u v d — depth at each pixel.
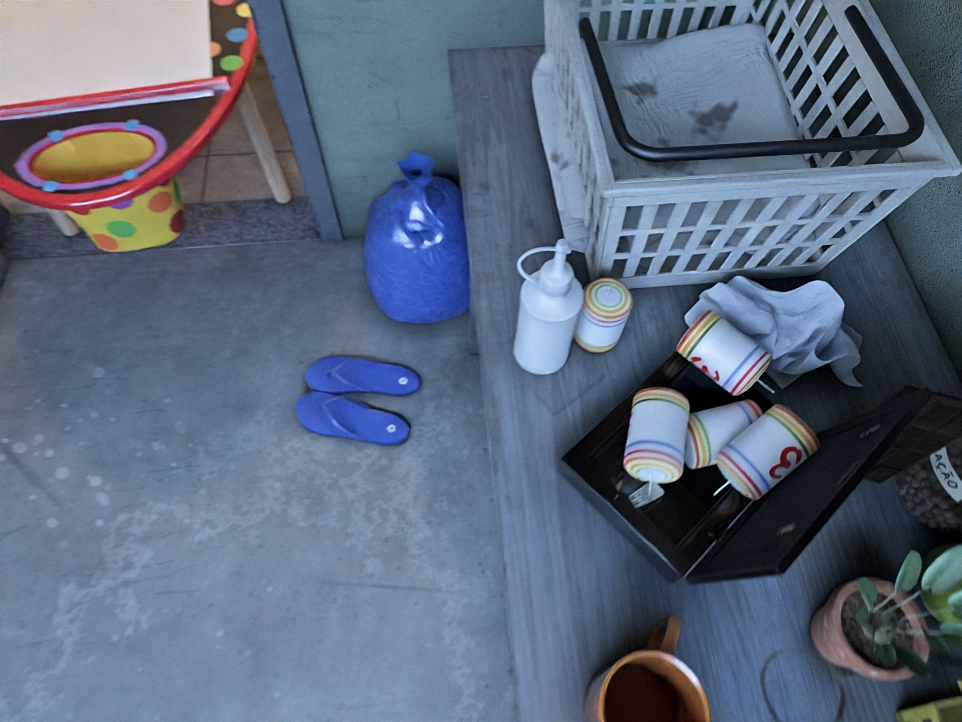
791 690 0.568
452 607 1.350
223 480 1.462
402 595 1.359
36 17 1.469
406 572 1.379
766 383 0.701
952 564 0.485
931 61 0.726
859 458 0.477
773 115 0.789
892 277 0.767
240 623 1.329
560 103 0.803
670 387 0.681
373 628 1.329
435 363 1.603
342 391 1.549
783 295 0.690
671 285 0.754
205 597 1.350
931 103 0.731
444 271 1.470
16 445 1.490
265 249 1.748
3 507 1.426
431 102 1.404
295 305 1.671
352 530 1.417
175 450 1.491
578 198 0.743
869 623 0.509
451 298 1.543
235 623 1.329
